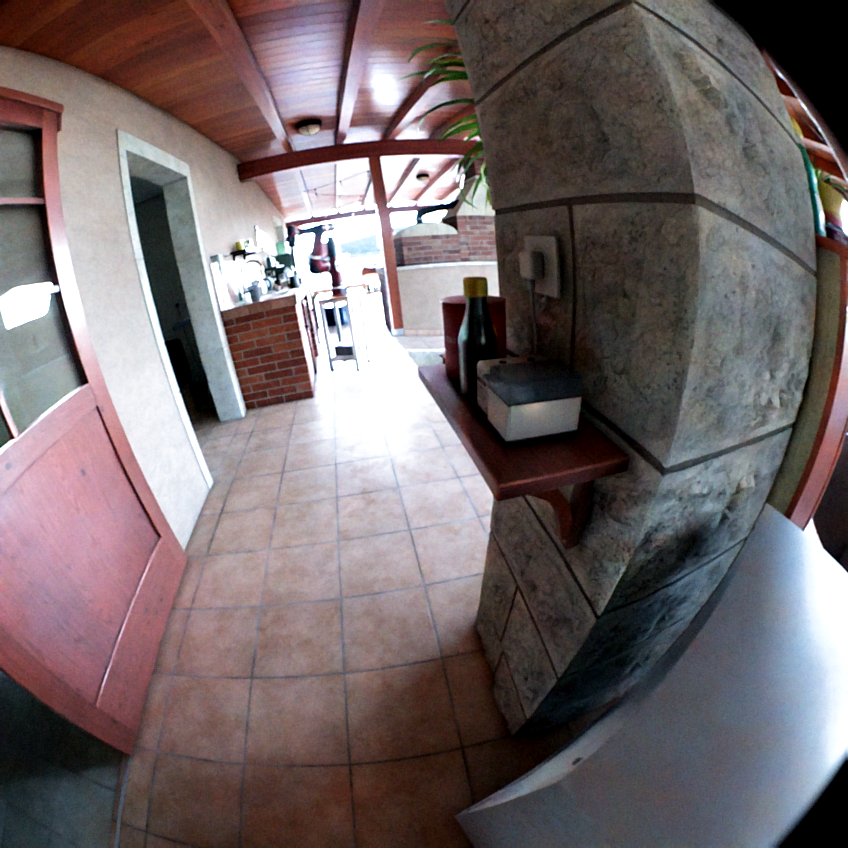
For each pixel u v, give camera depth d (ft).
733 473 0.942
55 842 1.032
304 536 5.392
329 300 10.671
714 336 0.642
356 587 4.431
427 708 2.920
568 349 1.395
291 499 6.243
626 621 1.386
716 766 0.264
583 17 0.304
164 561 4.466
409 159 14.235
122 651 3.042
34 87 1.163
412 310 14.591
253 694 3.246
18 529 2.105
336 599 4.306
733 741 0.285
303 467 7.084
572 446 1.152
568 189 0.998
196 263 7.515
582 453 1.106
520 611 2.318
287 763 2.543
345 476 6.612
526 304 1.671
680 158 0.427
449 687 3.076
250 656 3.682
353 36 2.927
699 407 0.770
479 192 12.468
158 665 3.556
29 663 1.736
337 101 6.746
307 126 8.258
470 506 5.402
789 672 0.294
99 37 1.234
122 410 4.243
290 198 19.033
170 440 5.559
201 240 7.406
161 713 2.977
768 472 0.948
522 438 1.188
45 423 2.597
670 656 0.958
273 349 9.347
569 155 0.858
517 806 0.676
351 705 3.068
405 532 5.161
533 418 1.150
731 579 0.685
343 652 3.639
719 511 1.053
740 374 0.678
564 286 1.292
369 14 2.243
